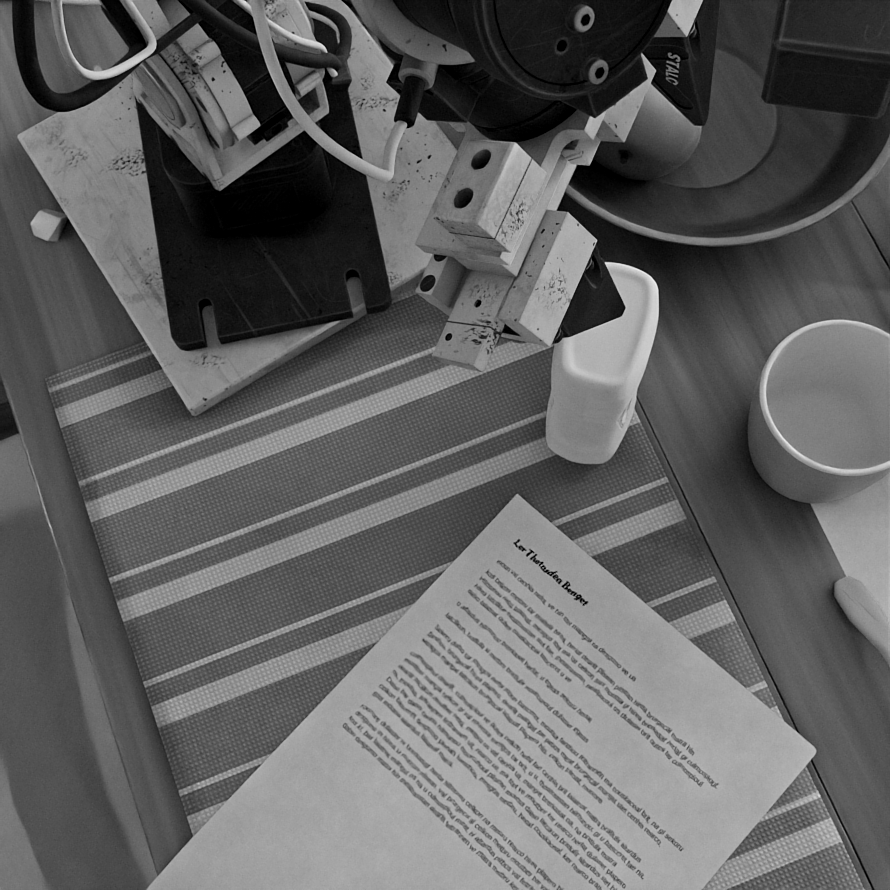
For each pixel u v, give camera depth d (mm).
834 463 726
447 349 450
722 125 793
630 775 684
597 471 735
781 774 679
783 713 693
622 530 724
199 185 704
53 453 756
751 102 797
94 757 971
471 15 300
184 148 693
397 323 769
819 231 779
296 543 731
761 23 803
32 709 984
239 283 754
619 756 687
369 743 695
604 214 720
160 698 706
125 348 771
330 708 701
